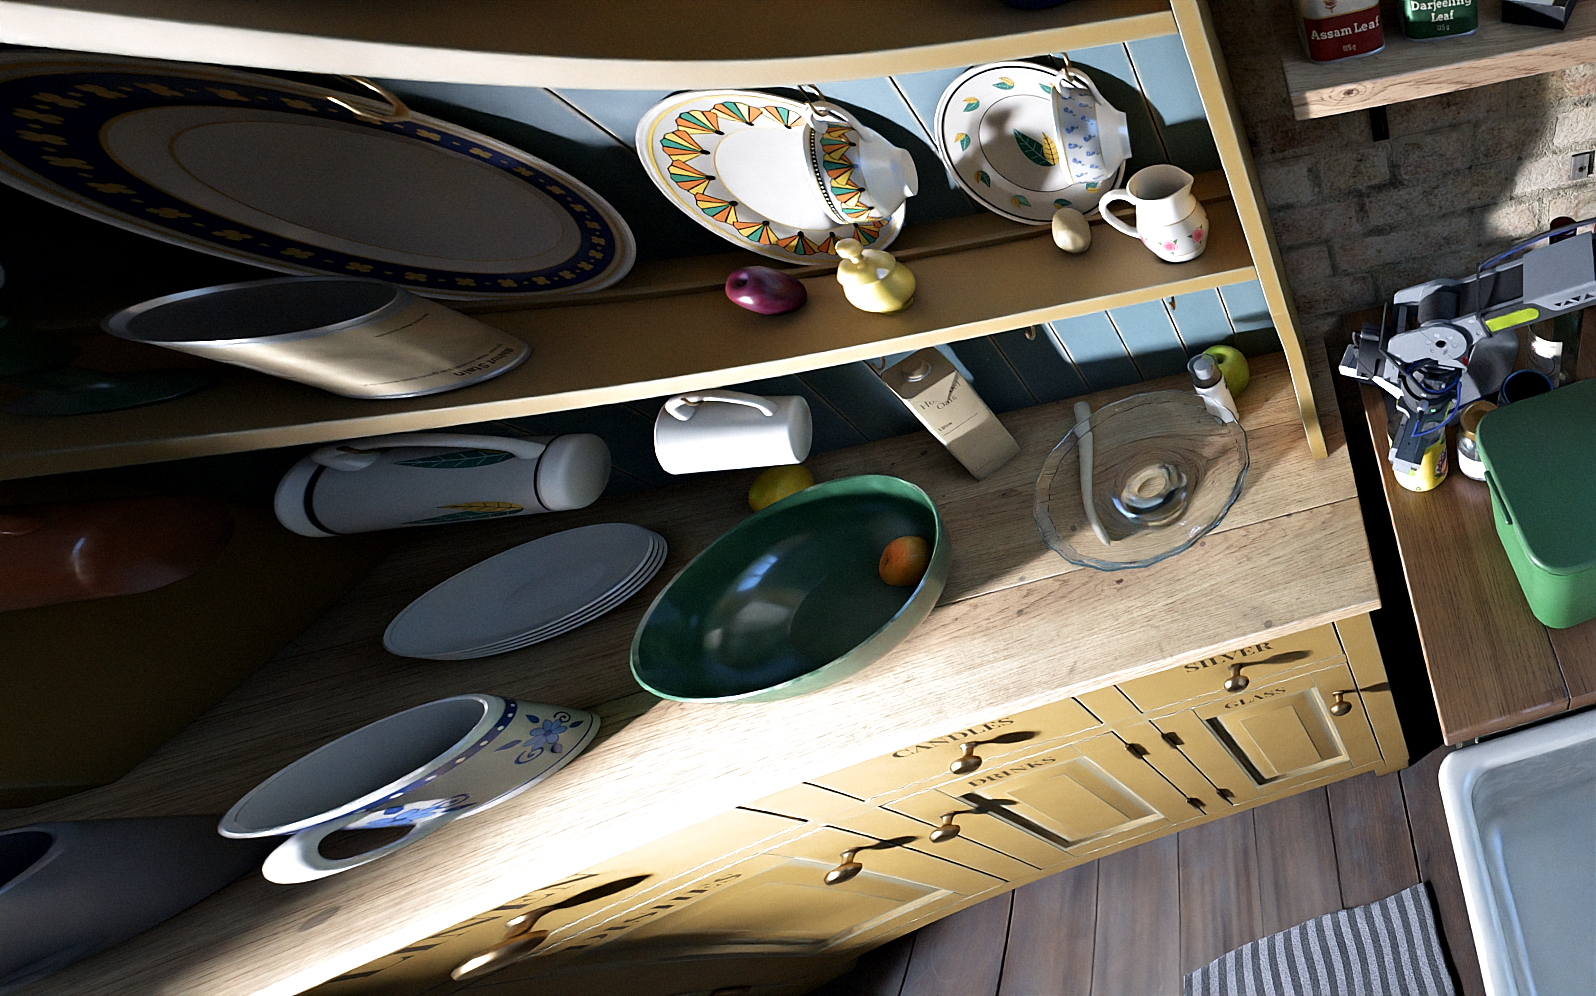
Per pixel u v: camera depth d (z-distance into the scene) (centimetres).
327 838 104.6
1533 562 86.4
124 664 111.4
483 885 99.7
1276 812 174.0
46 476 111.5
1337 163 115.4
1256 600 110.4
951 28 73.4
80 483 112.3
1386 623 197.2
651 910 119.8
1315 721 144.4
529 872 99.6
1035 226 102.0
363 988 109.0
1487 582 106.0
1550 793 111.9
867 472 126.1
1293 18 96.1
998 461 124.6
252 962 99.7
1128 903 166.1
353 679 113.9
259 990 98.4
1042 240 101.8
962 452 119.2
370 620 117.9
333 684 113.8
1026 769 125.3
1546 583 90.6
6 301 97.2
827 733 103.5
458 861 101.3
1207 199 104.2
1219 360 128.3
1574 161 125.4
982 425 119.4
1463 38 92.1
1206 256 98.9
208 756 110.9
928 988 162.1
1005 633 109.5
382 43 68.7
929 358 113.5
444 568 121.2
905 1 76.3
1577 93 117.0
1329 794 175.5
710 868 117.2
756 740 103.9
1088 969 160.7
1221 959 159.0
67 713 109.6
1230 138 84.3
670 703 107.6
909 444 128.8
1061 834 151.3
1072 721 117.8
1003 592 113.0
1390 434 108.5
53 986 101.5
